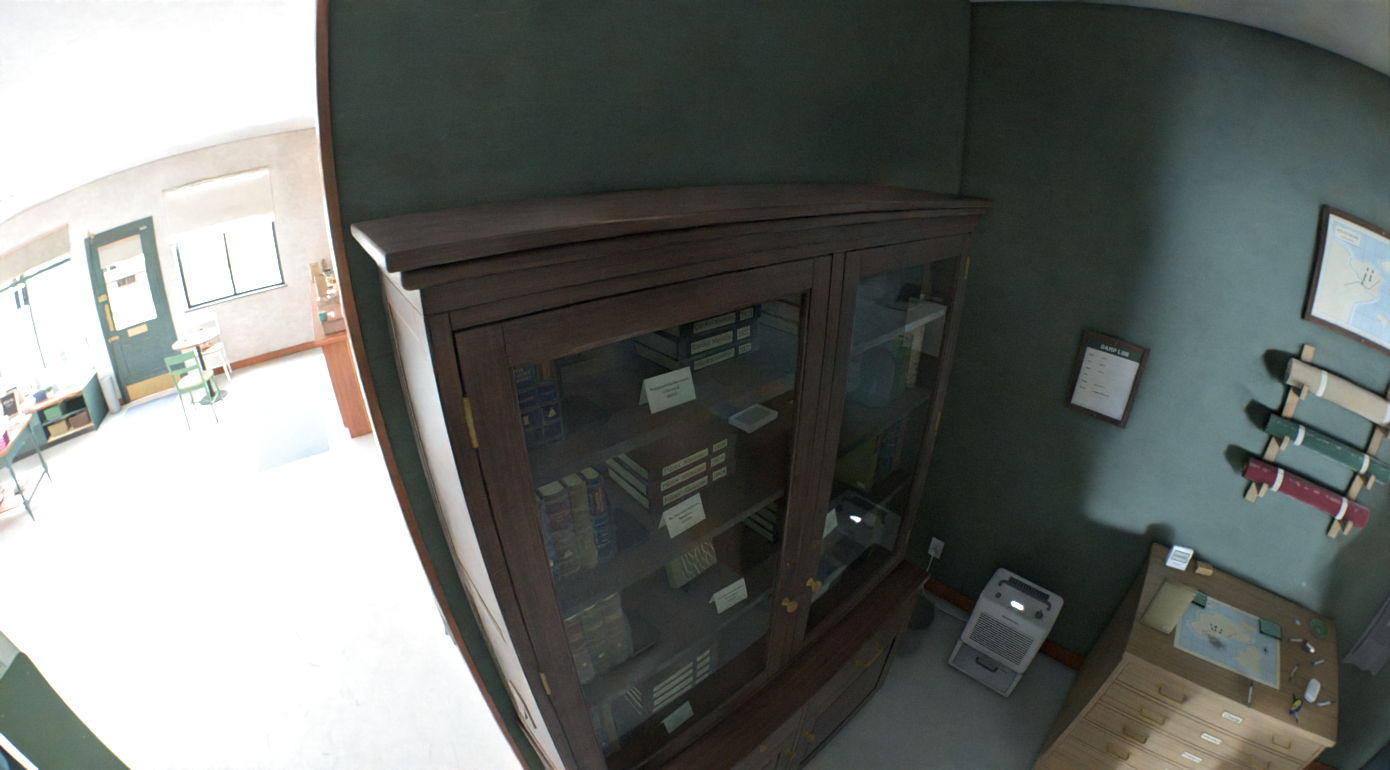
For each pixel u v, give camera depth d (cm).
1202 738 93.3
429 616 228.1
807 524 108.3
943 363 135.7
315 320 389.3
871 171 146.3
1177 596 114.6
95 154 201.1
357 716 166.9
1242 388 125.7
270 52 169.8
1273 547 118.2
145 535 227.7
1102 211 153.1
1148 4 111.8
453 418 48.8
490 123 72.8
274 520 275.7
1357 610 80.3
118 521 229.0
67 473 253.0
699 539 89.0
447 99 66.9
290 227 512.2
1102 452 172.8
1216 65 104.0
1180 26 108.4
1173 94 120.1
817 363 90.7
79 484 247.1
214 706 142.8
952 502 232.9
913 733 177.4
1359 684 68.9
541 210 61.7
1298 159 91.1
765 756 122.2
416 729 168.5
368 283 67.9
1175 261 137.1
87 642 127.8
